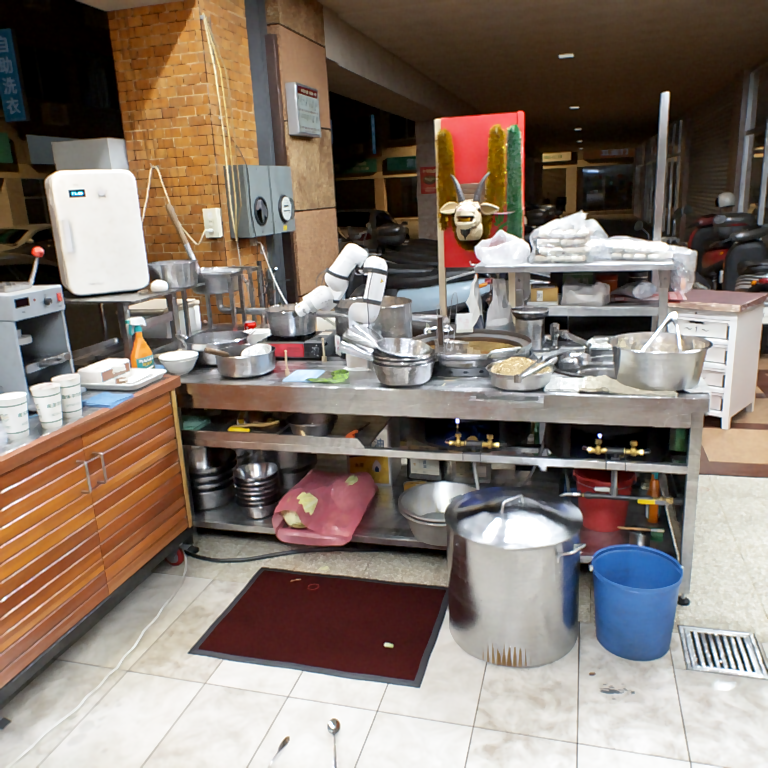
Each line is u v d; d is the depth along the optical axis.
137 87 4.023
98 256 3.181
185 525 2.997
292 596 2.789
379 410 2.729
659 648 2.311
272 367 2.990
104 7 3.870
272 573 2.968
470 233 3.970
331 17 5.655
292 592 2.818
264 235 4.652
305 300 2.852
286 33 4.829
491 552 2.225
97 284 3.204
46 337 2.619
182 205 4.148
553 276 3.768
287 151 4.929
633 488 3.250
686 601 2.610
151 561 2.764
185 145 4.039
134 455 2.639
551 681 2.247
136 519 2.663
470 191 4.073
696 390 2.433
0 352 2.396
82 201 3.102
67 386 2.337
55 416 2.269
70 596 2.326
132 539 2.642
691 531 2.529
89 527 2.407
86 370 2.717
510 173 3.982
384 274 2.839
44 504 2.201
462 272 6.386
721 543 3.039
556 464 2.585
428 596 2.743
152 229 4.245
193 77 3.916
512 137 3.935
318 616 2.648
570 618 2.345
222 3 4.038
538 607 2.255
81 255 3.146
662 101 3.364
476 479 2.742
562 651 2.347
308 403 2.806
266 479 3.076
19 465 2.072
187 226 4.176
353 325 2.805
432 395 2.637
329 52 5.633
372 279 2.824
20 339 2.482
